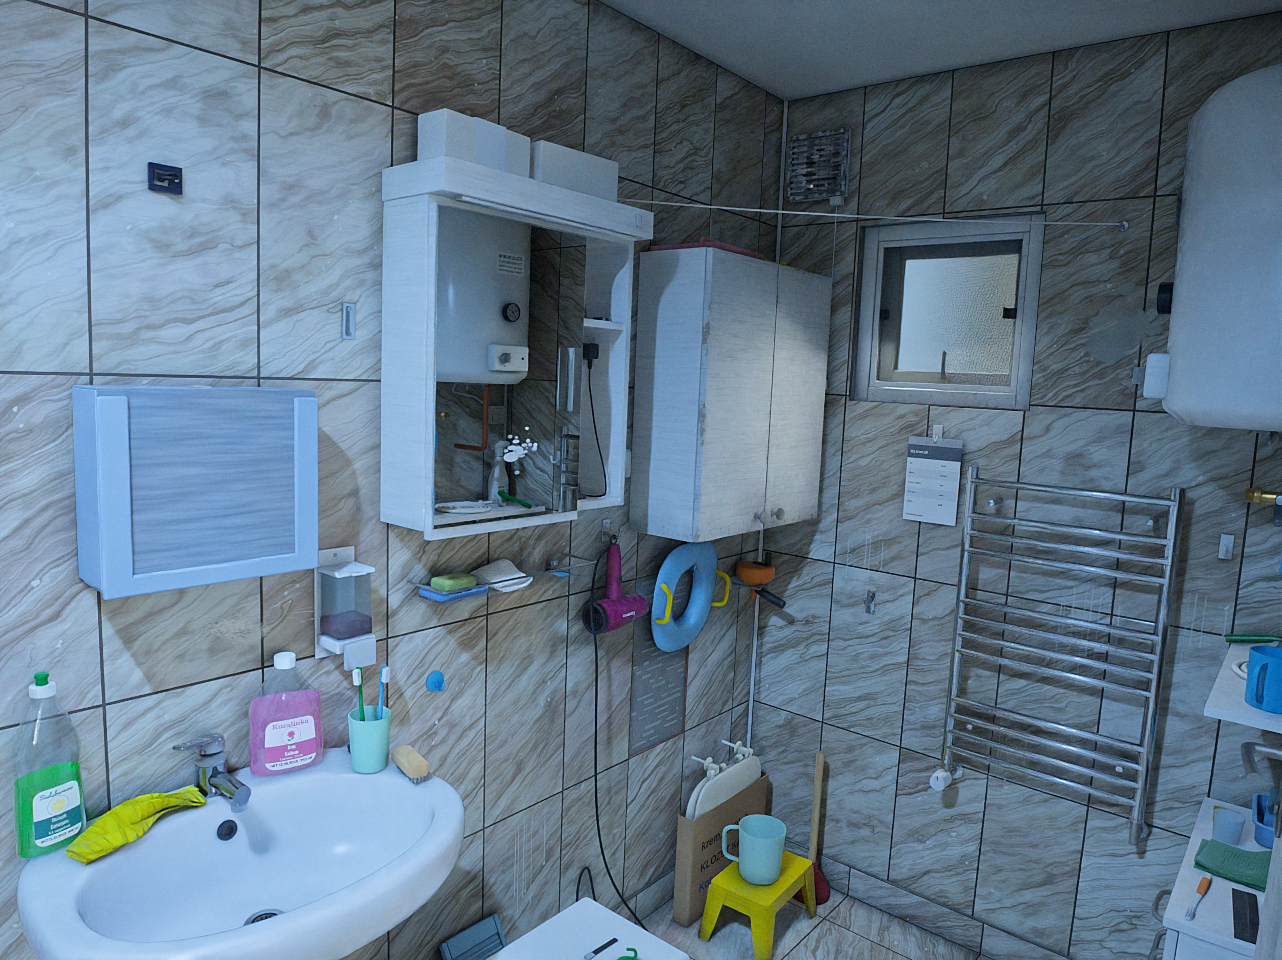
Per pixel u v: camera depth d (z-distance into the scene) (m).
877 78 2.286
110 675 1.255
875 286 2.406
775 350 2.201
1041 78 2.052
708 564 2.364
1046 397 2.097
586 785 2.142
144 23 1.192
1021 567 2.162
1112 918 2.063
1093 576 2.052
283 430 1.318
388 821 1.419
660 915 2.407
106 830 1.163
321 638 1.499
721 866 2.455
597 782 2.175
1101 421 2.019
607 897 2.261
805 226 2.499
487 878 1.909
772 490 2.265
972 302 2.240
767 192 2.489
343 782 1.422
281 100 1.360
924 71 2.216
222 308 1.327
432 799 1.360
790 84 2.368
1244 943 1.366
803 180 2.519
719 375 2.018
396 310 1.518
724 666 2.586
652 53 2.038
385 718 1.428
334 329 1.480
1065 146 2.029
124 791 1.286
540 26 1.760
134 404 1.148
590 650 2.099
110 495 1.130
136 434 1.154
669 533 2.076
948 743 2.223
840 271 2.436
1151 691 1.903
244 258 1.344
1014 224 2.146
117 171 1.189
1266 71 1.346
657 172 2.099
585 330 1.948
